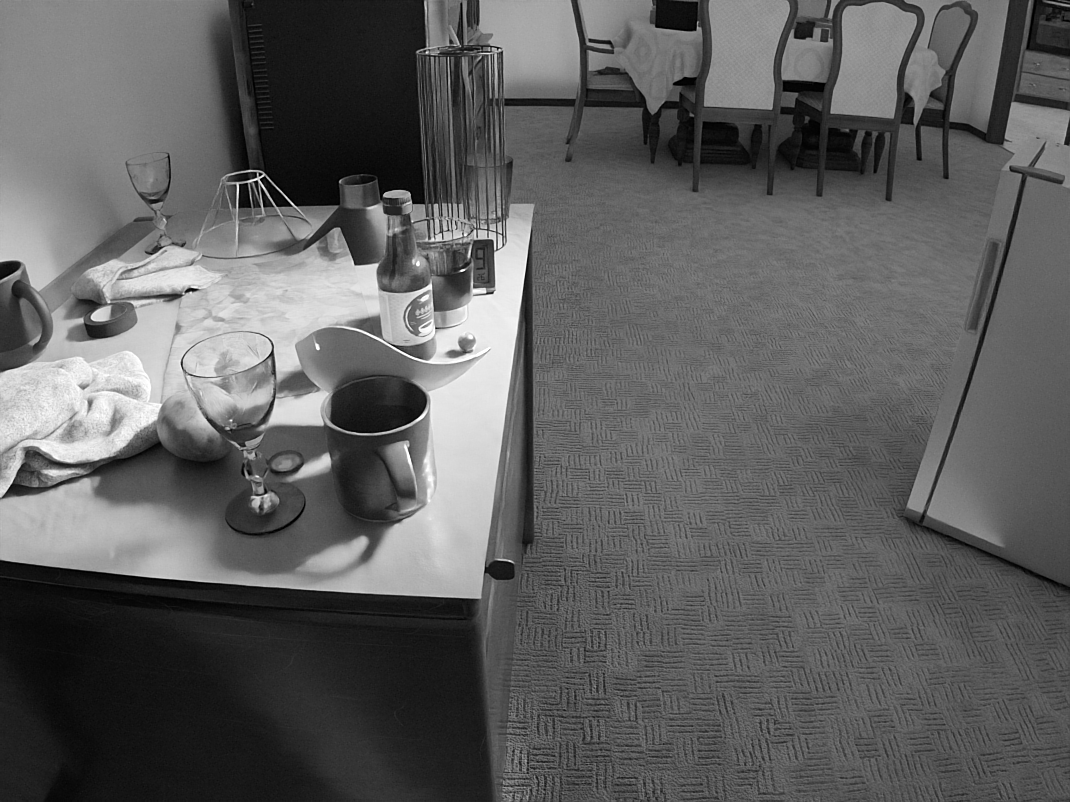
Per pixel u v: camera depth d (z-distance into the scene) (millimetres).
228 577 556
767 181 3878
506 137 4926
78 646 617
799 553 1645
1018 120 6432
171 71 1458
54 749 731
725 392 2220
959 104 5624
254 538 594
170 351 860
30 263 1064
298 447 700
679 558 1641
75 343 886
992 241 1336
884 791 1142
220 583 551
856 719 1271
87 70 1160
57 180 1115
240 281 1031
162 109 1440
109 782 758
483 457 688
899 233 3437
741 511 1770
